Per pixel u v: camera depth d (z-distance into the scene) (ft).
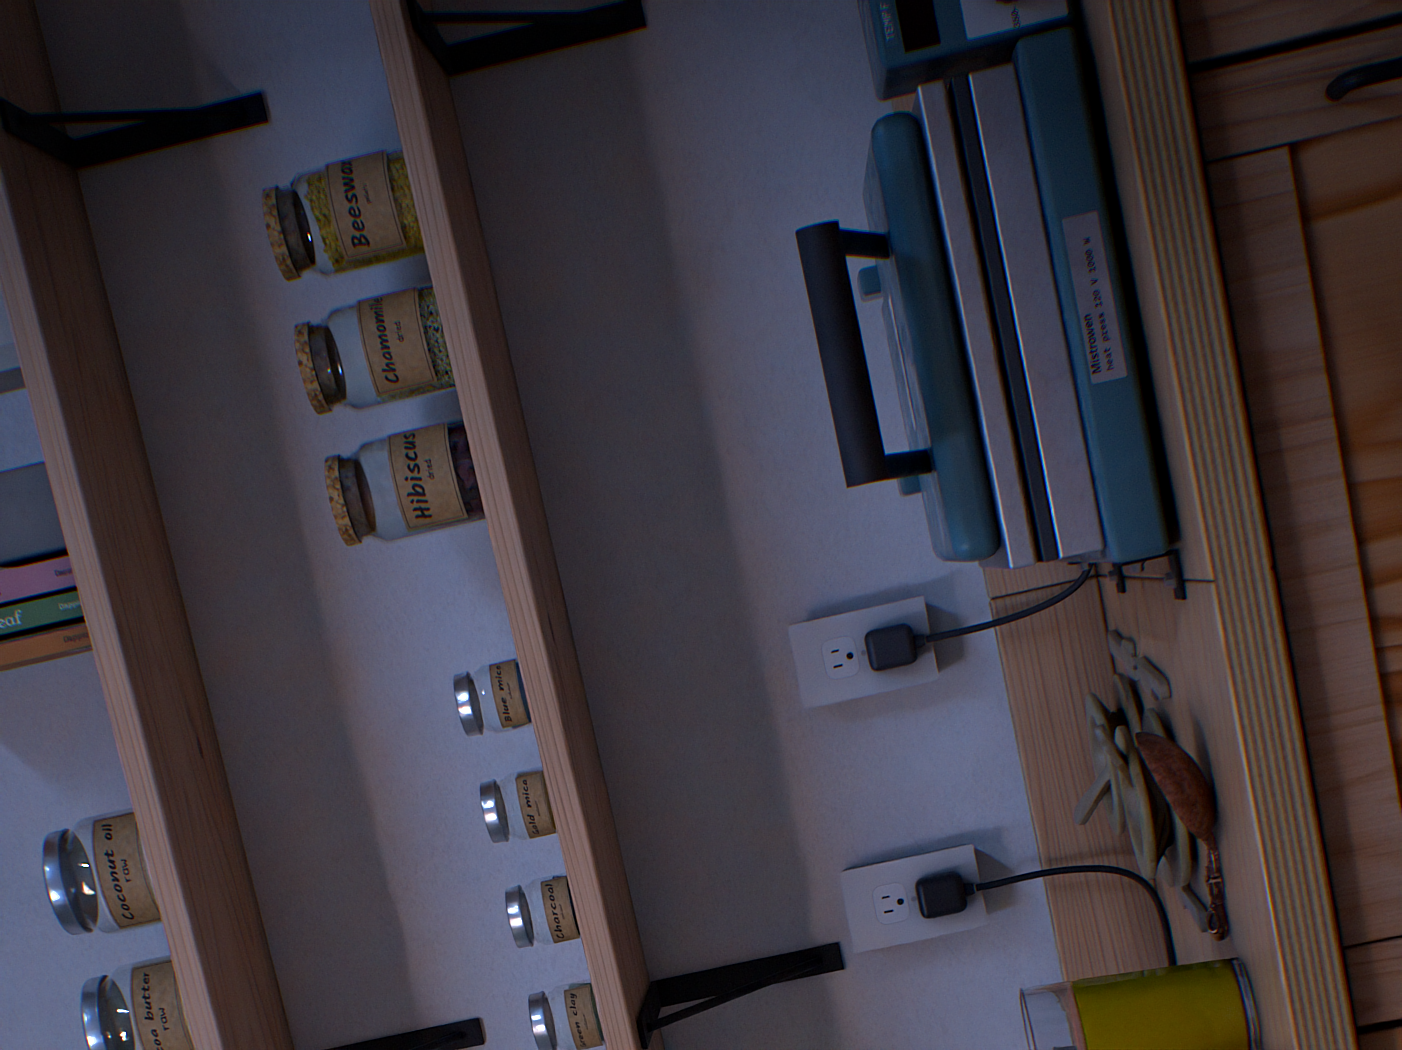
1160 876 6.752
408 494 6.609
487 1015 7.432
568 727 6.580
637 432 7.098
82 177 7.077
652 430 7.094
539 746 6.507
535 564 6.597
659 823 7.294
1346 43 4.902
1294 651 5.118
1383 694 5.140
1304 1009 5.180
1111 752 6.037
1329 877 5.199
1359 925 5.208
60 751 7.378
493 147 6.986
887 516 7.092
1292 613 5.104
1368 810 5.165
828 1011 7.359
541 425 7.113
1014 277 5.259
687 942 7.351
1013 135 5.208
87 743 7.368
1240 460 4.992
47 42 7.018
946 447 5.365
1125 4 4.854
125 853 6.842
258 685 7.302
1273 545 5.083
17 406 7.205
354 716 7.299
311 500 7.196
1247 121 4.941
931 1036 7.352
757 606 7.163
